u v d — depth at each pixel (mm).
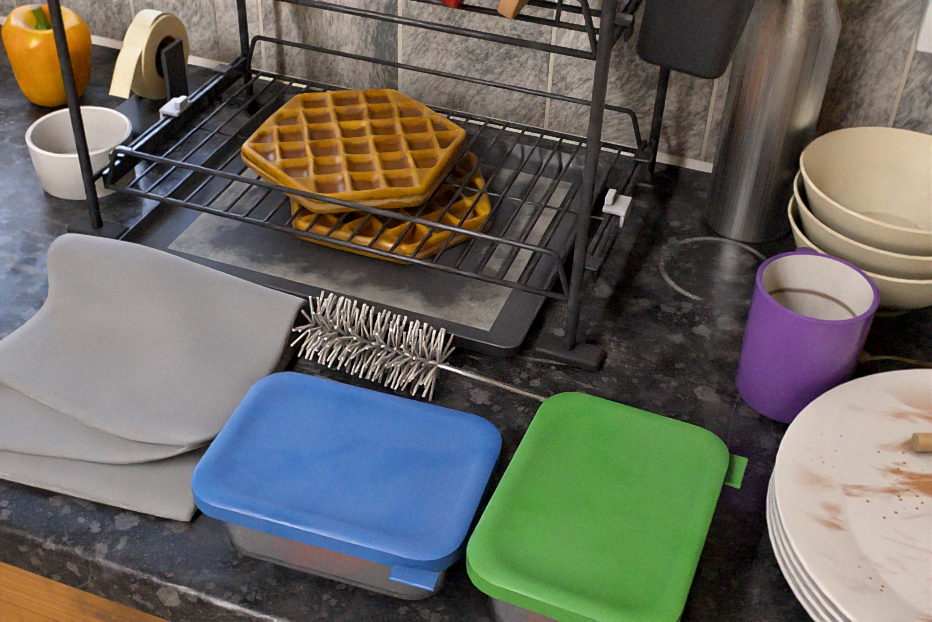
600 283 927
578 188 957
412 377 788
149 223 958
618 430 709
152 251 856
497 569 615
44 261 925
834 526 682
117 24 1225
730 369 847
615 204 912
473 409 804
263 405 715
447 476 673
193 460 747
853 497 705
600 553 631
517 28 1063
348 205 859
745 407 815
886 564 664
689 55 749
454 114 1056
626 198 920
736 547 712
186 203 919
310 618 660
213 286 842
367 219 911
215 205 994
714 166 974
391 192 911
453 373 804
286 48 1166
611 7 680
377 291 904
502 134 1116
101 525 709
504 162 1069
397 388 818
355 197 907
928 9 883
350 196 906
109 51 1230
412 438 697
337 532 632
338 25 1129
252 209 915
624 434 706
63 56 853
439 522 644
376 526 641
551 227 985
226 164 969
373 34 1121
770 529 698
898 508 699
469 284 916
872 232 826
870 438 745
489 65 1095
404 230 899
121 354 817
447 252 950
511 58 1083
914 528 687
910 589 651
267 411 711
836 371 770
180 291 832
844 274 798
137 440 741
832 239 851
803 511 684
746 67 897
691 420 802
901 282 837
